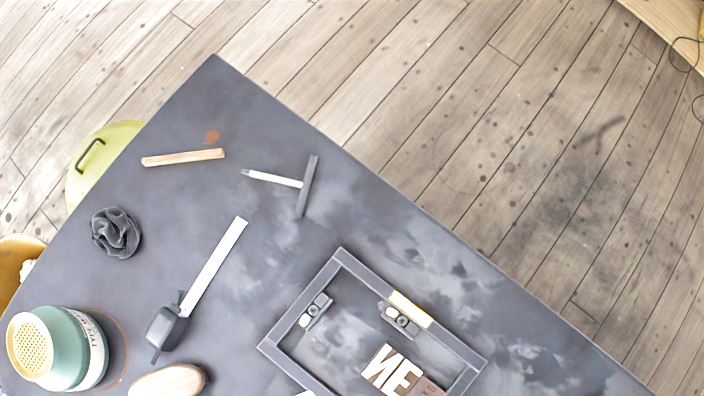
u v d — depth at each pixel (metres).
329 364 0.654
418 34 1.792
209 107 0.749
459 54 1.769
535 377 0.642
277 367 0.654
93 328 0.638
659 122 1.696
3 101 1.778
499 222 1.614
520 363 0.648
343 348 0.659
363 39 1.790
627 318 1.522
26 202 1.661
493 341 0.657
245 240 0.698
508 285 0.675
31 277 0.687
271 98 0.751
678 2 1.618
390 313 0.654
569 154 1.668
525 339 0.656
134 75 1.777
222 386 0.648
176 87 1.758
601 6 1.828
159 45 1.806
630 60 1.763
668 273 1.554
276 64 1.770
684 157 1.660
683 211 1.608
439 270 0.683
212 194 0.715
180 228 0.703
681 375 1.456
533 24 1.801
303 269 0.686
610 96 1.723
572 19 1.809
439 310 0.669
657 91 1.729
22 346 0.534
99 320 0.671
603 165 1.660
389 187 0.713
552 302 1.544
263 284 0.682
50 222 1.640
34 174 1.688
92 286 0.683
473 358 0.637
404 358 0.636
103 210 0.698
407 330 0.648
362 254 0.690
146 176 0.724
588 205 1.622
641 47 1.780
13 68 1.818
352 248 0.693
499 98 1.724
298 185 0.706
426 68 1.756
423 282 0.679
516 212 1.621
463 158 1.670
